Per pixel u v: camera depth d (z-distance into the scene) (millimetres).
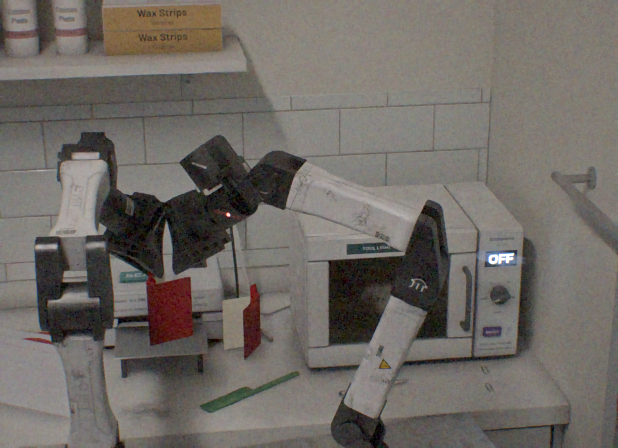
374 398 1683
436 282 1577
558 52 2009
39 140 2320
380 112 2399
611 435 1143
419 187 2313
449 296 2131
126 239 1763
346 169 2432
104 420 1583
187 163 1631
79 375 1532
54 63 2066
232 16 2296
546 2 2056
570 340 2028
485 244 2101
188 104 2337
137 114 2329
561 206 2036
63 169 1605
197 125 2354
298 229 2161
